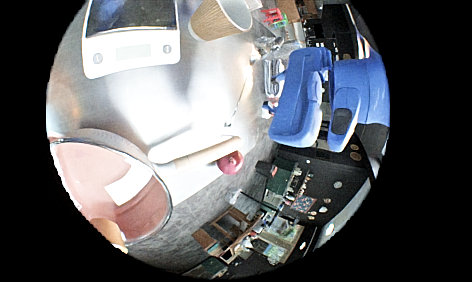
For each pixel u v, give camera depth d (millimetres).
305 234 2010
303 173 2852
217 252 1294
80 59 77
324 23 3202
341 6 1858
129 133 153
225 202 1822
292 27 3218
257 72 422
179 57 189
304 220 2683
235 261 1727
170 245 935
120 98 139
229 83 312
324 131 3817
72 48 60
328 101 4422
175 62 188
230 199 1644
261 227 1135
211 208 1545
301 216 2834
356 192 1165
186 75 219
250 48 374
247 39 357
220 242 2166
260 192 3430
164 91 192
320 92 139
